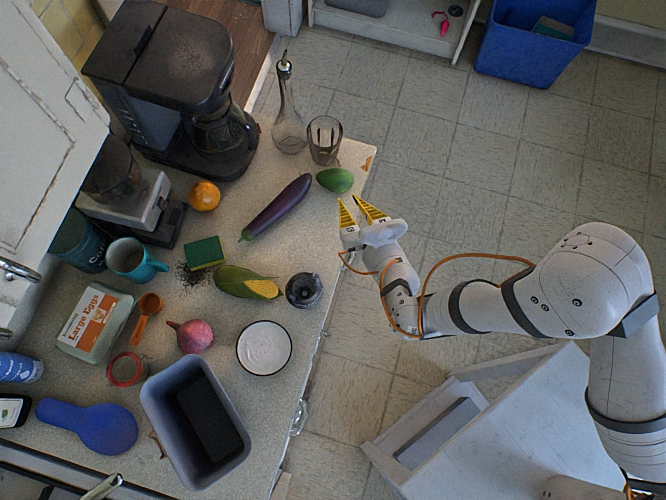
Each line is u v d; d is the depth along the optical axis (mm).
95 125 539
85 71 824
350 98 2268
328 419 1810
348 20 2317
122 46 842
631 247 456
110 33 850
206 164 1076
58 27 863
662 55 2301
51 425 935
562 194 2130
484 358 1894
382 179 2136
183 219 1065
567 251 464
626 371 510
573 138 2222
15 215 458
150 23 859
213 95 824
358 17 2259
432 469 899
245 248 1059
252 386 966
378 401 1835
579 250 457
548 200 2119
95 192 796
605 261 443
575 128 2240
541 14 2228
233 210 1087
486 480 895
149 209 900
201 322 948
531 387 950
